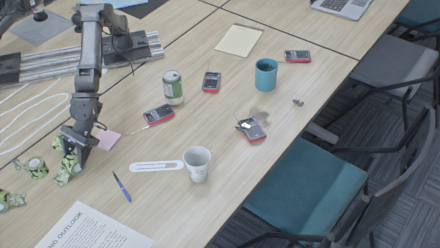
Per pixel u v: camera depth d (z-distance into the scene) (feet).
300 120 4.821
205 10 6.467
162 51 5.623
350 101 8.506
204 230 3.899
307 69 5.436
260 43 5.848
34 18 6.356
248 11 6.413
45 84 5.385
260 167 4.378
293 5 6.492
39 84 5.388
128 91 5.247
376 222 4.181
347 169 5.441
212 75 5.305
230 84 5.280
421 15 7.798
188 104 5.055
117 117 4.940
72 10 6.579
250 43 5.816
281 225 4.929
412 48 7.130
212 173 4.343
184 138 4.684
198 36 6.005
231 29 6.060
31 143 4.700
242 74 5.406
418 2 8.103
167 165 4.432
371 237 6.111
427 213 6.711
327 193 5.200
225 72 5.443
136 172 4.381
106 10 4.311
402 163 4.852
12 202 4.085
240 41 5.855
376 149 5.195
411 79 6.594
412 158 4.151
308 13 6.327
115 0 6.682
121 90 5.263
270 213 5.030
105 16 4.352
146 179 4.316
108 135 4.704
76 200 4.166
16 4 5.214
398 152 7.574
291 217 4.985
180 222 3.964
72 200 4.167
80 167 4.319
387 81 6.578
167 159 4.487
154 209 4.069
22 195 4.221
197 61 5.616
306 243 4.778
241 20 6.251
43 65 5.505
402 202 6.863
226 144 4.607
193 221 3.967
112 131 4.744
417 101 8.450
